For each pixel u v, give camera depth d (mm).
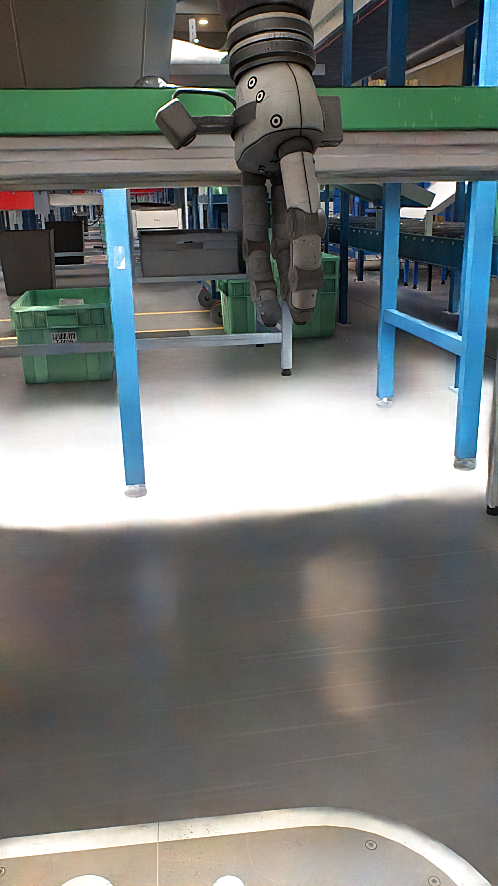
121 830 558
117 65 717
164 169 625
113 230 1668
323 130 514
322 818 561
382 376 2577
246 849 535
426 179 1454
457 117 634
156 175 1384
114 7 694
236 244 3085
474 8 3676
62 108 591
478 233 1806
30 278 5940
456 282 4499
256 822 559
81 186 1372
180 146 500
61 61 693
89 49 697
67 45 688
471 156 656
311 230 474
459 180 1463
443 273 6024
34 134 601
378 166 648
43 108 589
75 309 2961
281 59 484
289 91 469
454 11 3728
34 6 669
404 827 556
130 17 709
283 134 473
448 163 655
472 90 629
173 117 488
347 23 3764
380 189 3181
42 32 679
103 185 1377
